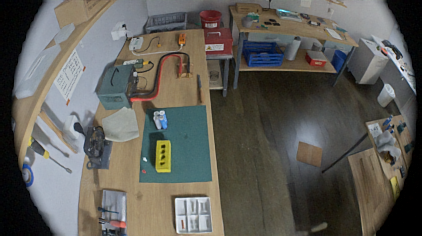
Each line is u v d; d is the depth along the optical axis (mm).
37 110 241
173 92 886
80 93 671
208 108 831
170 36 1206
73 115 569
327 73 2341
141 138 731
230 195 1384
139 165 659
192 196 599
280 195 1370
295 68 2006
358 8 1668
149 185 614
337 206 1244
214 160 685
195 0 1731
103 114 798
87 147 540
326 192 1346
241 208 1316
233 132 1742
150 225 521
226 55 1556
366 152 1186
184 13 1785
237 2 1659
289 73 2277
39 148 319
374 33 1965
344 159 1534
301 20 1653
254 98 1998
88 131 580
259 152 1618
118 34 987
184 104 842
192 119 792
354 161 1148
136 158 676
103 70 901
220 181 1457
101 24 813
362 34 2030
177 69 975
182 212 559
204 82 928
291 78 2219
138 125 769
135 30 1418
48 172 394
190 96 871
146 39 1194
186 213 557
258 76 2213
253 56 2057
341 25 1960
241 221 1249
